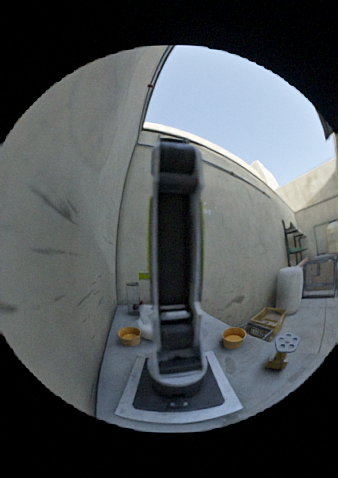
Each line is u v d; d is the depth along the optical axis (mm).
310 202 1929
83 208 173
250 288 924
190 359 98
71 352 61
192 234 156
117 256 605
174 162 120
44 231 72
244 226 1045
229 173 1183
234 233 962
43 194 61
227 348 191
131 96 172
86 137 102
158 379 70
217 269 817
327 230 1118
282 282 928
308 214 2038
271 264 1163
